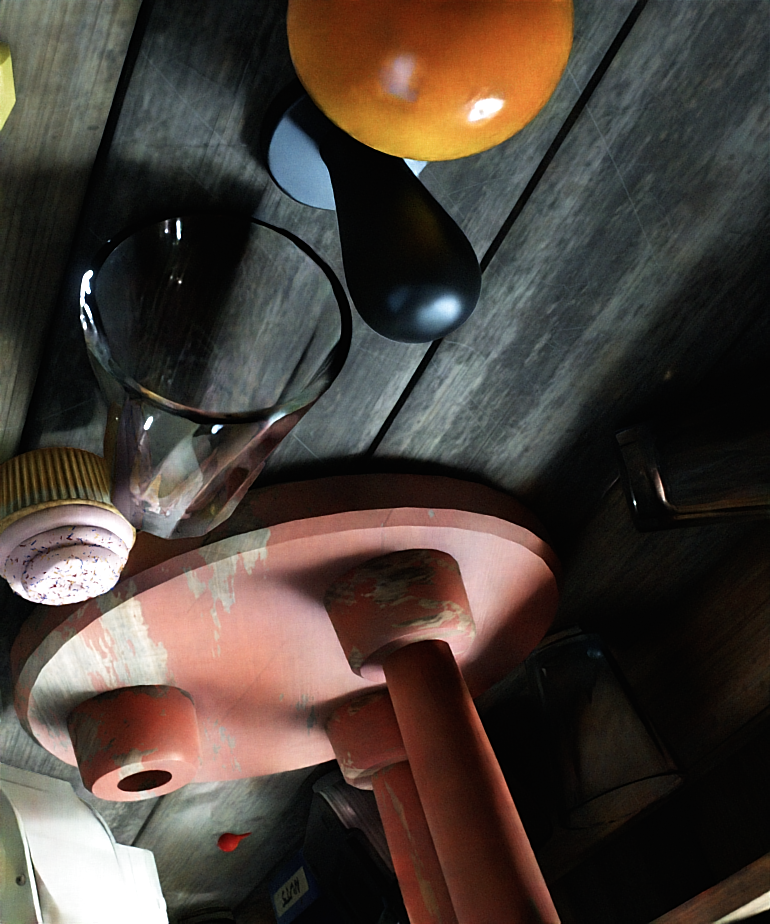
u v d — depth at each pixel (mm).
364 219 336
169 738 582
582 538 669
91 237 391
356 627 543
